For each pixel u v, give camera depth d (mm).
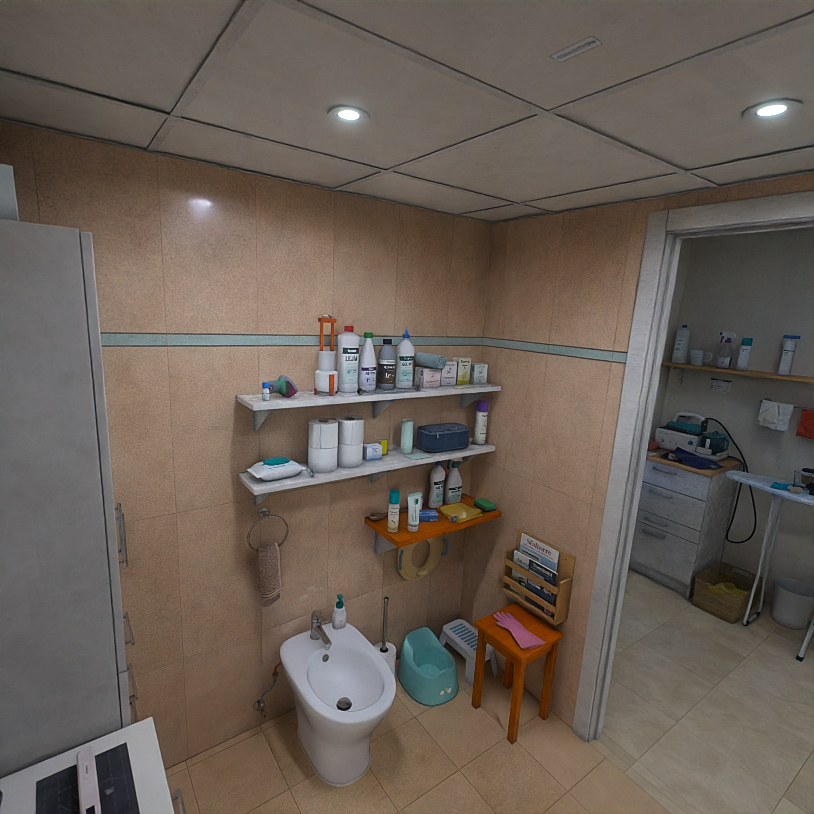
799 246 2929
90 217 1391
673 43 745
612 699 2326
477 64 834
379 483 2205
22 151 1280
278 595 1922
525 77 871
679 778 1946
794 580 3053
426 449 2164
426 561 2459
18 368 877
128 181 1427
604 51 775
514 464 2296
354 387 1901
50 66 941
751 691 2428
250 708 2042
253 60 866
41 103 1126
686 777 1952
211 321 1639
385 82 922
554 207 1903
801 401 2981
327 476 1808
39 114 1197
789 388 3025
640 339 1736
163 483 1654
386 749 2001
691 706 2311
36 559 953
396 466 1992
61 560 978
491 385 2273
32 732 1012
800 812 1841
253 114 1114
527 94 938
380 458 2042
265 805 1757
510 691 2340
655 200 1669
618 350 1822
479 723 2150
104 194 1400
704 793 1891
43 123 1259
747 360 3093
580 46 764
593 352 1908
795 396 3003
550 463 2123
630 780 1925
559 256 2000
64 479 953
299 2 685
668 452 3213
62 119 1222
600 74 848
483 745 2042
